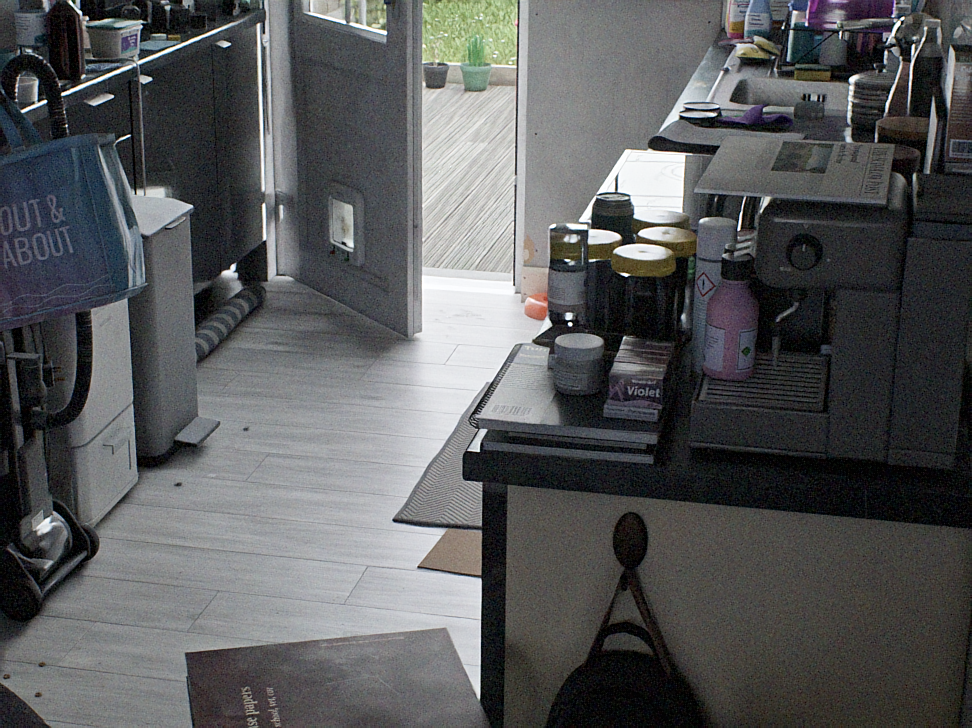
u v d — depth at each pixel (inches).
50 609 145.82
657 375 83.84
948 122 85.84
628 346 87.77
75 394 143.81
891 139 98.39
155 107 192.08
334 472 173.79
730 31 203.35
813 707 85.60
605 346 90.80
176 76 197.23
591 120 218.17
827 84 178.11
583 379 86.95
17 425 142.65
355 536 159.87
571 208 222.32
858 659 84.29
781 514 82.74
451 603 147.65
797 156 84.82
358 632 142.66
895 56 163.25
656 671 84.76
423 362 204.87
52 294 130.55
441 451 178.62
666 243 96.80
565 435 83.74
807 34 180.64
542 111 219.10
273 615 145.27
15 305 131.57
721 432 83.55
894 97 154.48
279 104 230.18
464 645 140.81
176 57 194.71
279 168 233.03
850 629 83.88
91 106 176.13
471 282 234.69
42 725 108.11
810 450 82.91
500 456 84.08
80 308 131.22
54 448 155.02
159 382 172.38
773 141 88.00
